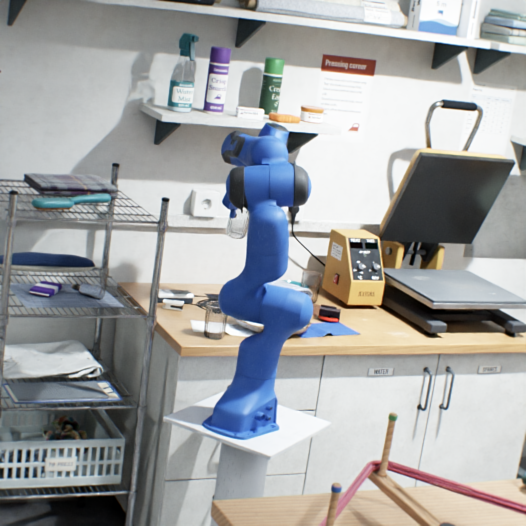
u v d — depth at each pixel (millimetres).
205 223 4000
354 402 3711
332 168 4165
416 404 3810
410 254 4390
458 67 4259
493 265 4556
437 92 4252
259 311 3129
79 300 3469
